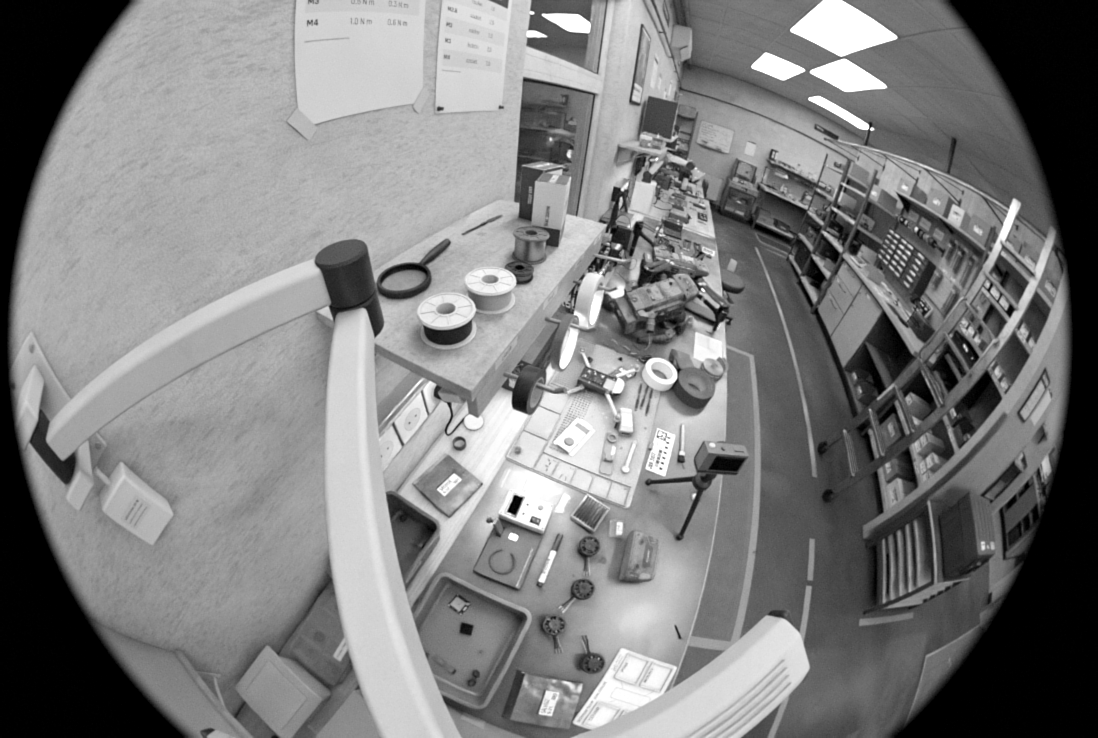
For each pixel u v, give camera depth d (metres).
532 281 0.452
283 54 0.167
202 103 0.121
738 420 1.892
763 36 1.763
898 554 0.768
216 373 0.242
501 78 0.513
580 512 0.681
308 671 0.307
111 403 0.070
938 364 1.094
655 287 1.165
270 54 0.154
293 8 0.136
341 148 0.306
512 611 0.521
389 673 0.057
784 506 1.412
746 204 5.627
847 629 0.709
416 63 0.330
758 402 2.026
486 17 0.380
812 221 5.066
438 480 0.728
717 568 1.184
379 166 0.375
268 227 0.261
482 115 0.524
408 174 0.433
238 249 0.234
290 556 0.387
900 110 1.259
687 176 2.443
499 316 0.387
